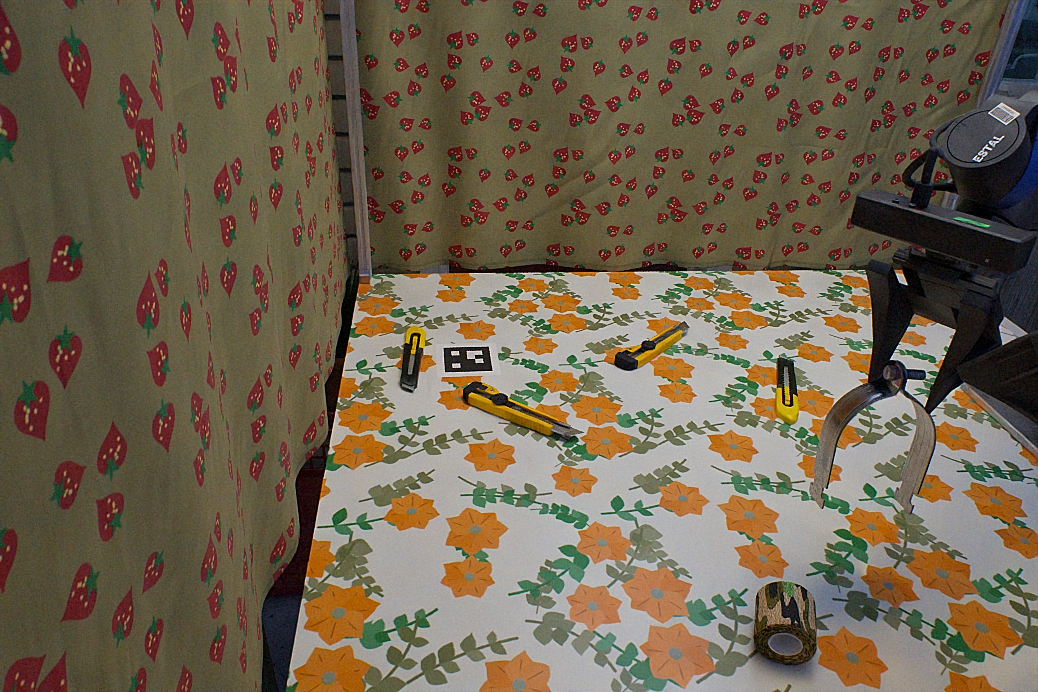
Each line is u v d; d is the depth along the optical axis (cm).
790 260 139.1
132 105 34.1
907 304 64.6
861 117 125.0
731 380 103.9
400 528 76.5
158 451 37.4
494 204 127.0
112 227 31.9
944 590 72.2
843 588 71.9
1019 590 72.5
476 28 111.6
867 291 131.5
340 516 77.6
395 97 115.5
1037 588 72.8
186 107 44.9
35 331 27.7
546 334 113.0
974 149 54.7
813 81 122.1
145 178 35.6
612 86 117.7
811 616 63.4
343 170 226.5
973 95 125.5
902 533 78.9
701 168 126.6
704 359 108.6
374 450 87.3
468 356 106.5
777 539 77.4
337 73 210.2
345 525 76.5
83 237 30.0
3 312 25.8
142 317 35.0
